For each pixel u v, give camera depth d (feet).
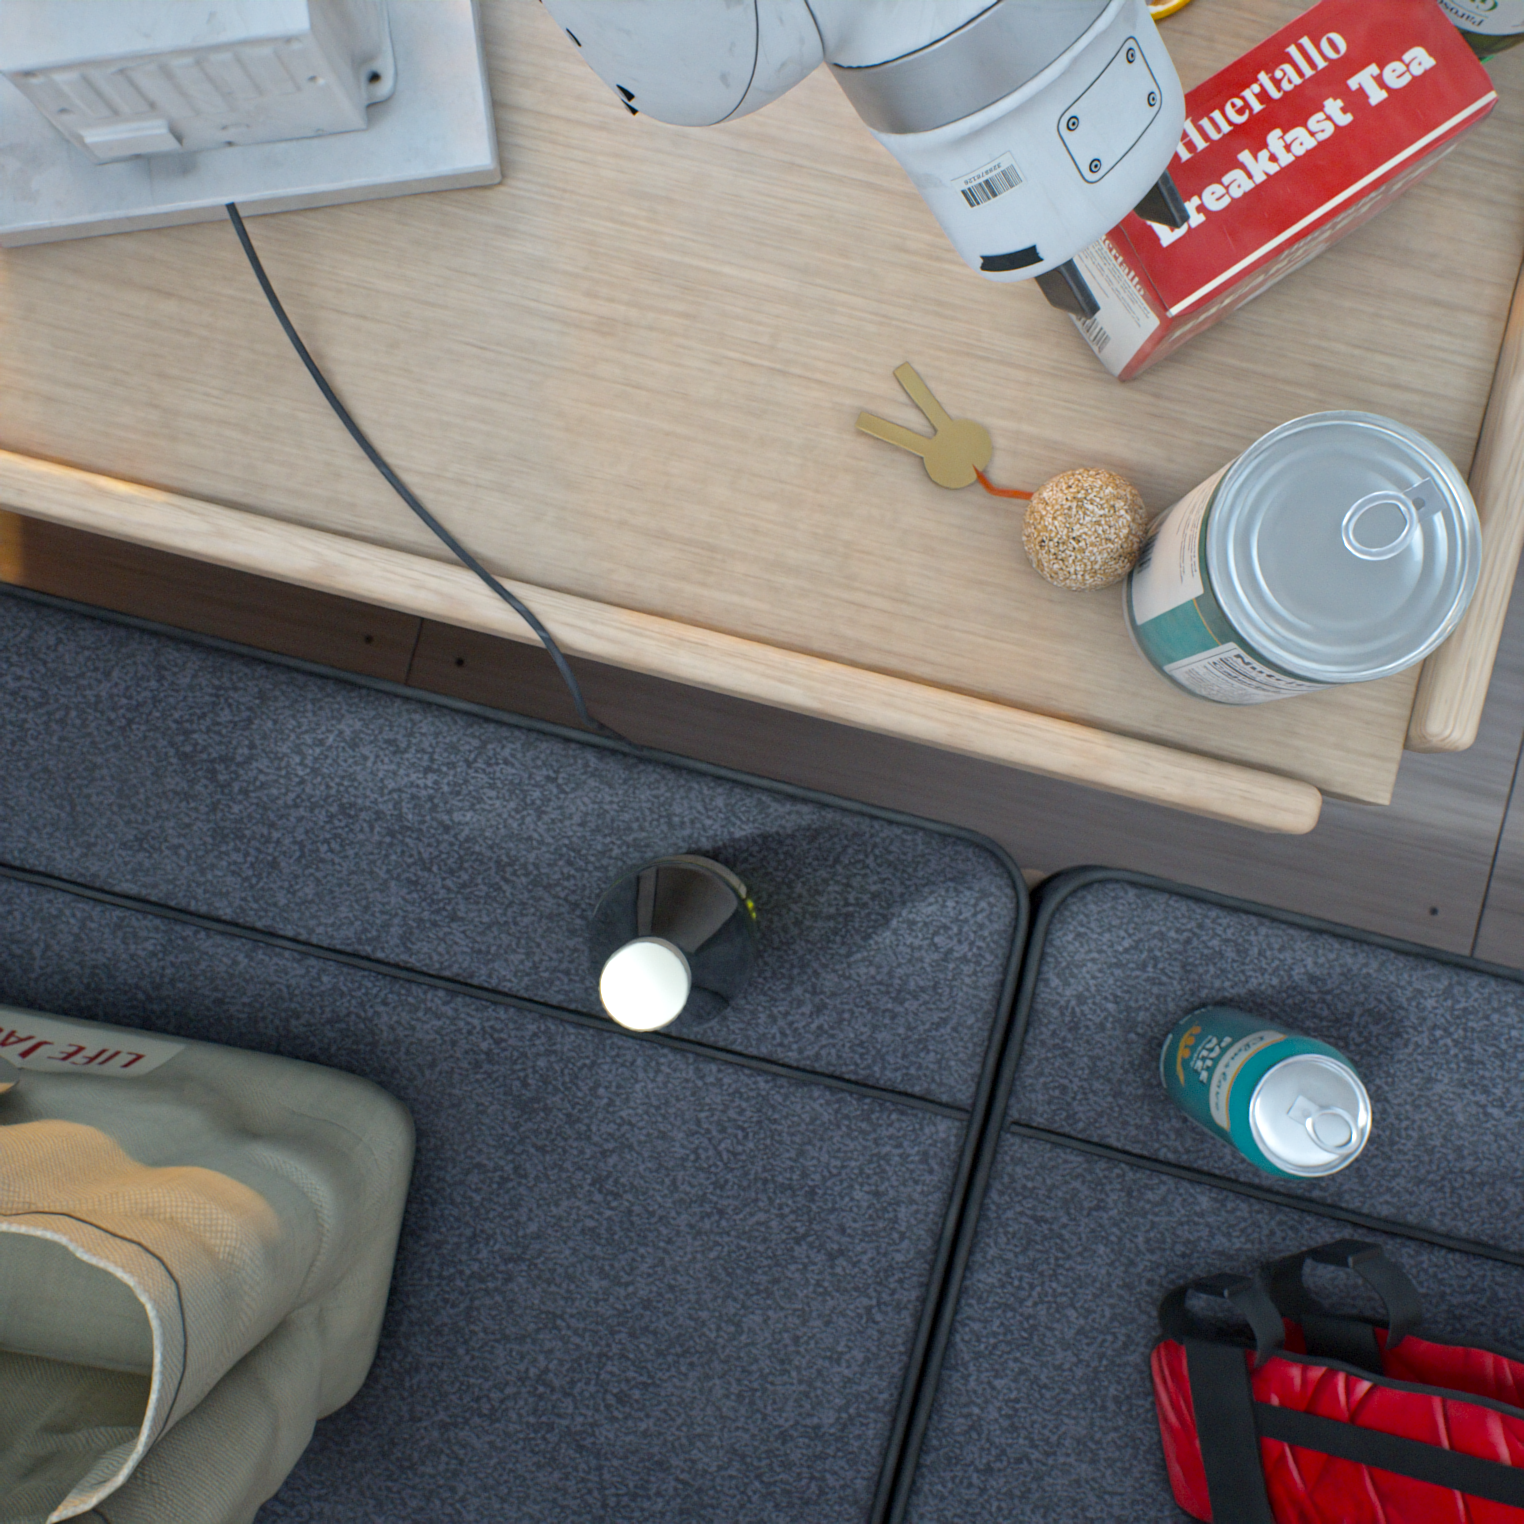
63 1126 2.019
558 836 2.790
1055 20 1.162
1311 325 1.953
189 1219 1.886
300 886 2.777
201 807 2.781
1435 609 1.576
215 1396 2.069
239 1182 2.048
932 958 2.791
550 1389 2.735
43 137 1.904
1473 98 1.704
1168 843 4.290
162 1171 2.003
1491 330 1.953
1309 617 1.576
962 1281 2.815
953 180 1.283
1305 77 1.705
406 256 1.957
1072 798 4.294
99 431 1.951
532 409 1.951
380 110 1.906
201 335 1.954
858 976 2.782
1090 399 1.951
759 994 2.776
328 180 1.903
